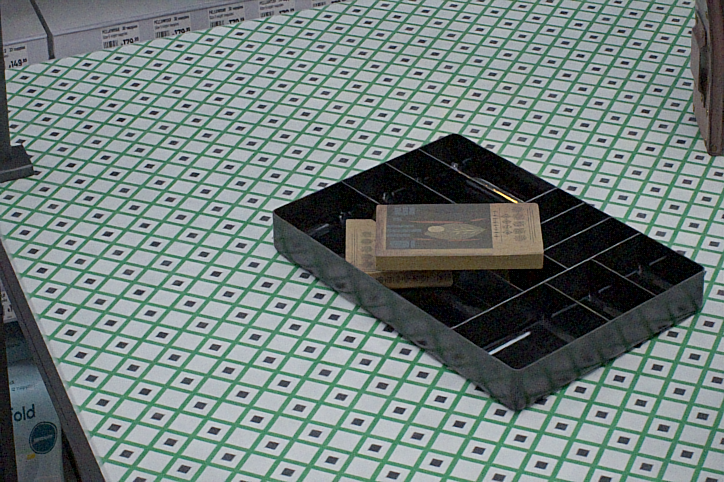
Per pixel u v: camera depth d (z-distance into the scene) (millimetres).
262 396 1886
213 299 2047
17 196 2261
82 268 2111
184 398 1886
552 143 2343
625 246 2043
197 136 2385
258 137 2378
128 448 1815
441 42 2614
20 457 2988
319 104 2455
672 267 2027
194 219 2201
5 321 2959
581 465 1773
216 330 1993
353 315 2012
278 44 2622
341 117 2420
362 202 2150
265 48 2612
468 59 2563
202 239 2160
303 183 2270
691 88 2469
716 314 1993
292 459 1794
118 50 2621
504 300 1984
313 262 2069
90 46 2877
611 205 2204
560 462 1778
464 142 2264
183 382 1911
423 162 2236
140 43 2639
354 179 2187
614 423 1830
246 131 2393
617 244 2035
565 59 2556
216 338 1980
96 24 2876
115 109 2459
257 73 2542
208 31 2668
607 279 1996
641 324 1935
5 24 2893
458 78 2512
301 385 1901
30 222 2205
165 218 2205
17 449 2983
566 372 1876
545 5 2717
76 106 2471
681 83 2483
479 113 2420
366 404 1870
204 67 2564
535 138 2356
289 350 1957
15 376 2994
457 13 2699
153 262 2118
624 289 1978
